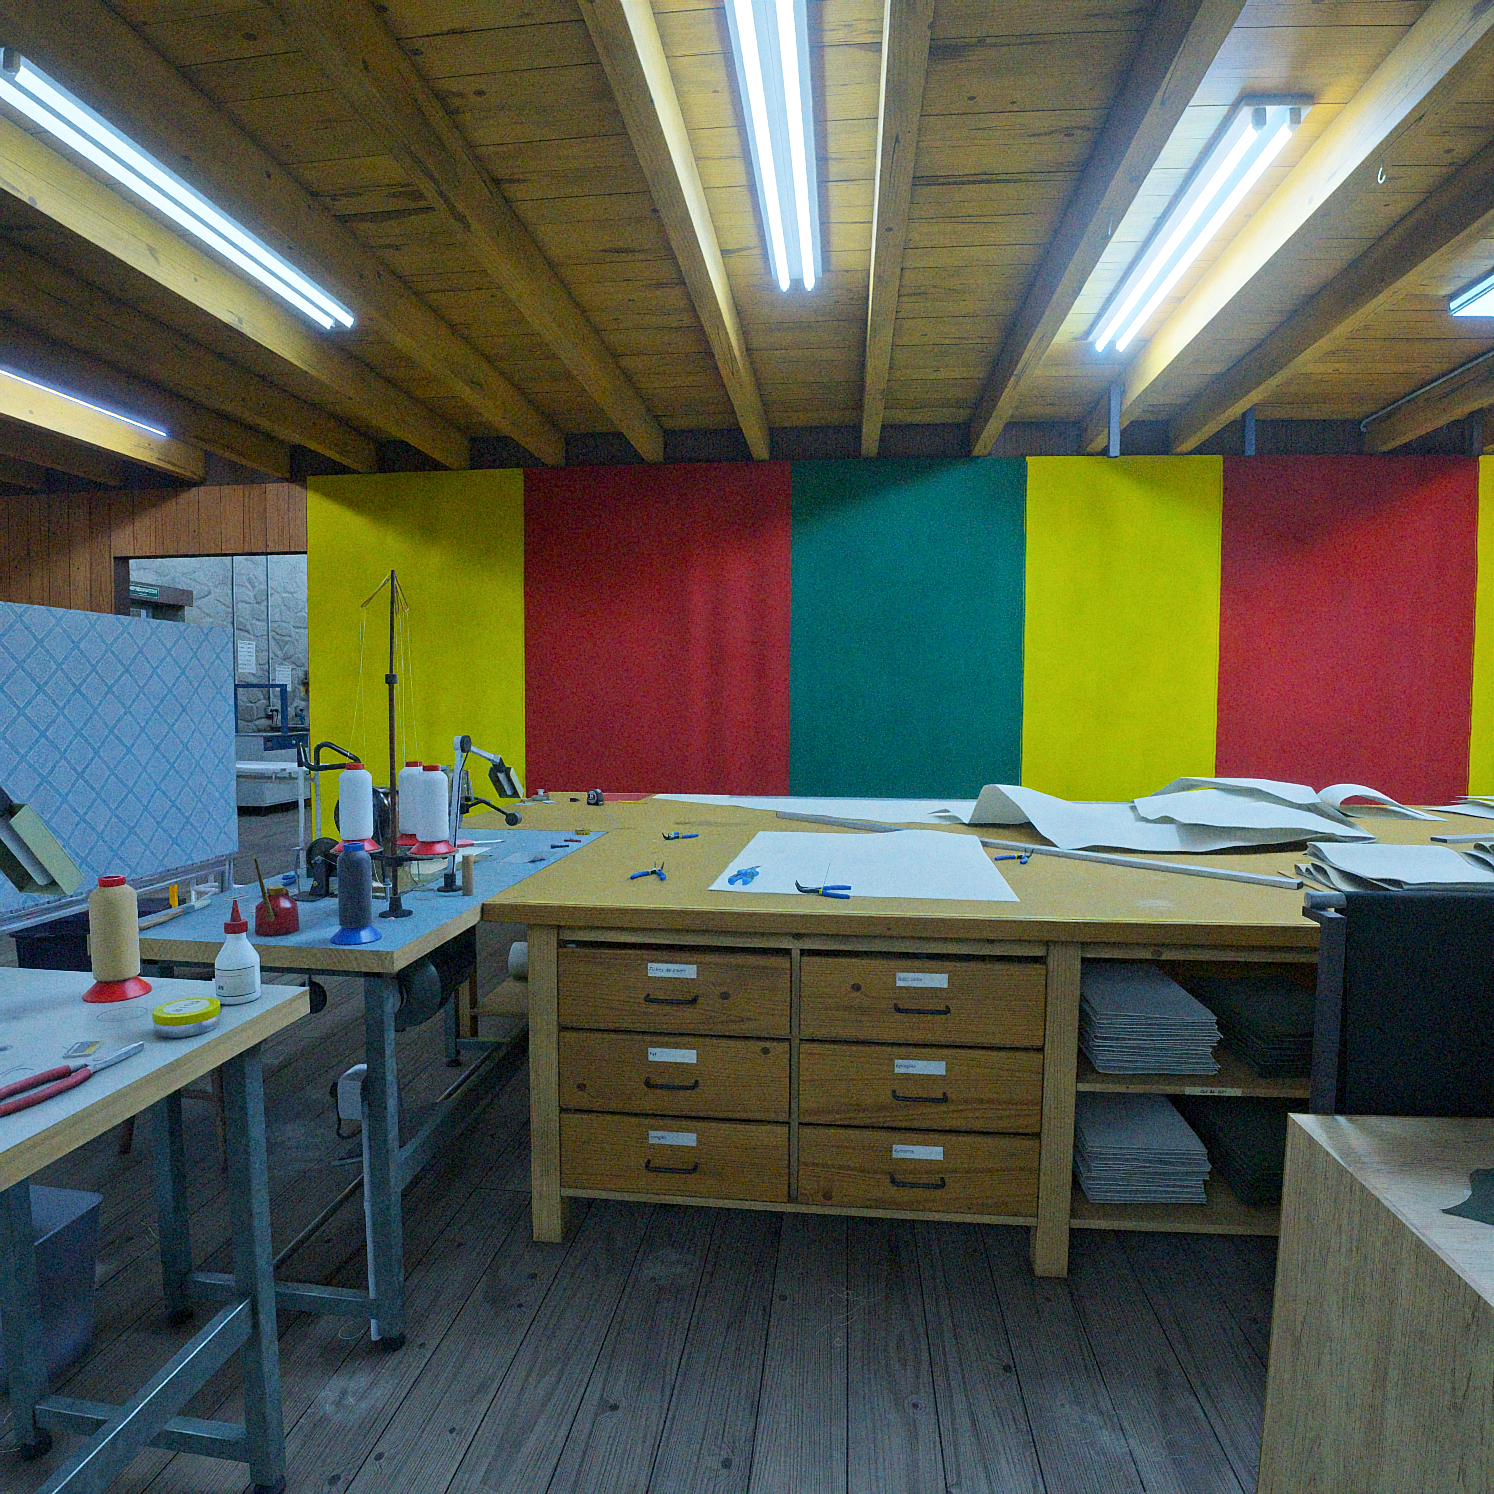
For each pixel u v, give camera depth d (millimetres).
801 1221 2129
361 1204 2172
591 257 3129
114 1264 1896
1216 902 1975
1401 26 1929
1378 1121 1130
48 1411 1367
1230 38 2003
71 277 3156
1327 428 4801
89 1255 1620
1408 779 4793
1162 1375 1610
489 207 2615
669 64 2140
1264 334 3697
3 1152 839
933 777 5084
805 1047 1942
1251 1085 1859
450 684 5368
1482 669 4718
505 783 2405
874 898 2017
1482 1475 760
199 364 3845
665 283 3329
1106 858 2460
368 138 2423
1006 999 1888
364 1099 1706
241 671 9985
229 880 3196
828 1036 1935
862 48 2079
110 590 5660
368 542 5380
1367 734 4804
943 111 2313
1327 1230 1050
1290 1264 1135
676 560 5173
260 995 1317
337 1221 2096
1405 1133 1095
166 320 3591
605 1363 1651
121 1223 2051
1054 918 1832
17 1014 1209
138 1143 2435
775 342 3893
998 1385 1595
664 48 2084
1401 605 4738
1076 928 1814
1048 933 1821
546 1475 1395
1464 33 1751
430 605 5359
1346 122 2216
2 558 5738
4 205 2345
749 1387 1594
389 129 2091
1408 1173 999
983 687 5017
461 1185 2271
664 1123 1987
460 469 5308
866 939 1926
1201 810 2791
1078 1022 1875
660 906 1927
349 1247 1994
